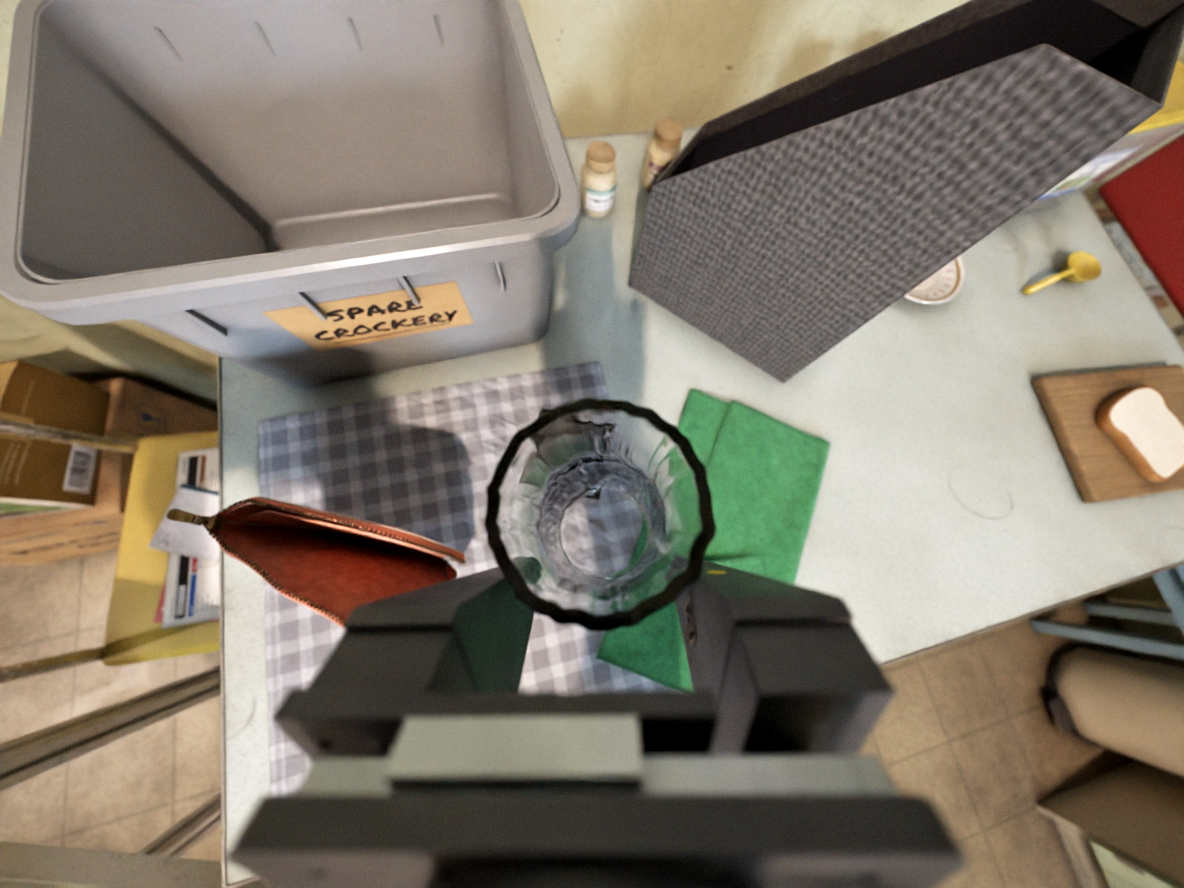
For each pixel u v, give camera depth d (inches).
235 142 15.18
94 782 35.08
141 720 22.56
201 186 14.97
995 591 17.54
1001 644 46.85
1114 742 41.18
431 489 16.13
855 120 9.54
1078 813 40.47
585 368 18.25
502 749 2.29
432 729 2.40
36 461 26.91
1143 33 8.68
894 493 18.27
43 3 10.87
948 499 18.48
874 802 1.99
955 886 39.90
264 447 15.87
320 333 13.15
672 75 21.69
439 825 2.00
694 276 16.67
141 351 32.46
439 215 19.49
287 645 14.19
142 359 33.40
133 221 11.88
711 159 16.25
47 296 8.77
